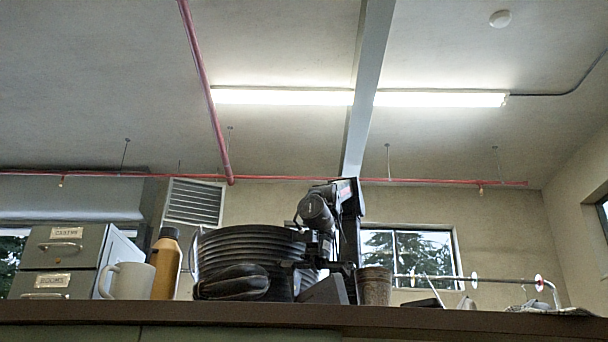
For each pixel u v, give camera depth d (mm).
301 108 4334
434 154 4931
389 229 5412
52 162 5310
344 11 3372
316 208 1067
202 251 1191
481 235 5237
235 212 5397
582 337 835
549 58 3724
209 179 5540
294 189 5528
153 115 4500
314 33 3554
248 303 864
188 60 3845
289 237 1165
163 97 4263
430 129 4556
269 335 864
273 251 1139
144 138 4841
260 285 941
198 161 5198
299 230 1016
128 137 4835
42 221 5289
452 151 4872
